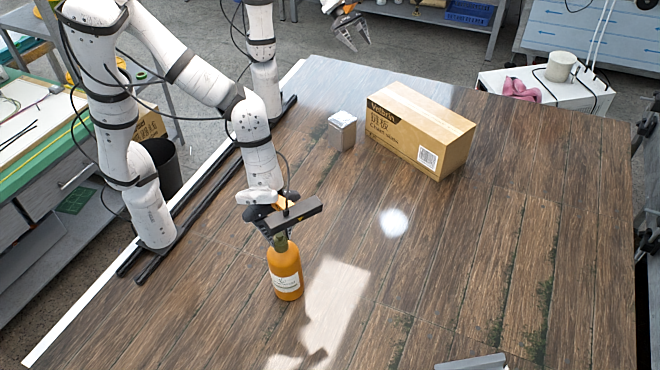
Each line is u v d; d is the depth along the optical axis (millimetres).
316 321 1144
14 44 2351
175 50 827
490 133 1643
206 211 1413
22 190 1652
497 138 1623
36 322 2065
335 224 1364
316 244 1313
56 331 1146
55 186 1783
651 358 1287
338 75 1937
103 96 866
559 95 2343
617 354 1067
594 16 2987
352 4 1442
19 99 1887
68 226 2226
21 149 1661
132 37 3949
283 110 1728
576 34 3105
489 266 1246
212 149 2878
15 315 2092
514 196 1425
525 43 3290
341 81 1904
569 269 1233
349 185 1477
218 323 1147
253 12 1395
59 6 758
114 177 1060
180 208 1413
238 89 889
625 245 1284
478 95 1810
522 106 1752
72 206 2316
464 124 1430
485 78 2469
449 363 1020
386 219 1372
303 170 1531
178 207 1400
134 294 1212
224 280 1236
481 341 1097
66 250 2124
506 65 3451
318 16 4142
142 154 1097
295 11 3982
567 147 1580
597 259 1253
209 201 1431
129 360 1086
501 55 3588
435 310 1158
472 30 3543
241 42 3839
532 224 1345
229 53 3715
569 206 1391
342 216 1385
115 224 2462
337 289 1207
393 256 1277
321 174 1516
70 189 1853
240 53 3711
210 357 1086
